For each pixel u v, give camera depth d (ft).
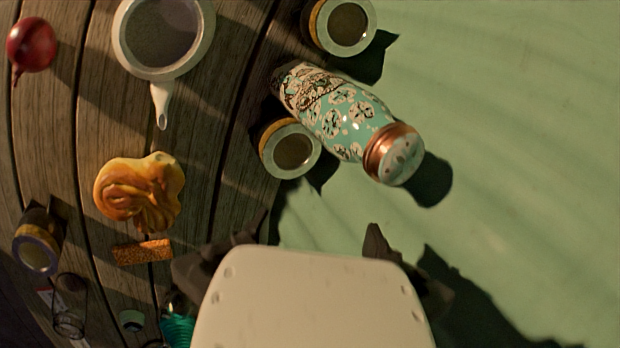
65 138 0.647
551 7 0.626
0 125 0.330
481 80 0.788
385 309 0.332
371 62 1.206
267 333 0.243
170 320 1.507
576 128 0.572
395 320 0.314
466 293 0.825
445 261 0.878
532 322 0.608
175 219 1.156
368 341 0.265
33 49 0.296
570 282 0.581
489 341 0.714
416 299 0.377
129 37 0.649
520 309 0.641
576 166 0.592
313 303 0.310
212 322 0.240
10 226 0.478
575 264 0.559
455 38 0.901
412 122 0.984
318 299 0.320
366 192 1.203
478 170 0.784
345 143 0.748
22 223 0.441
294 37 1.134
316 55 1.259
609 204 0.526
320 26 0.868
